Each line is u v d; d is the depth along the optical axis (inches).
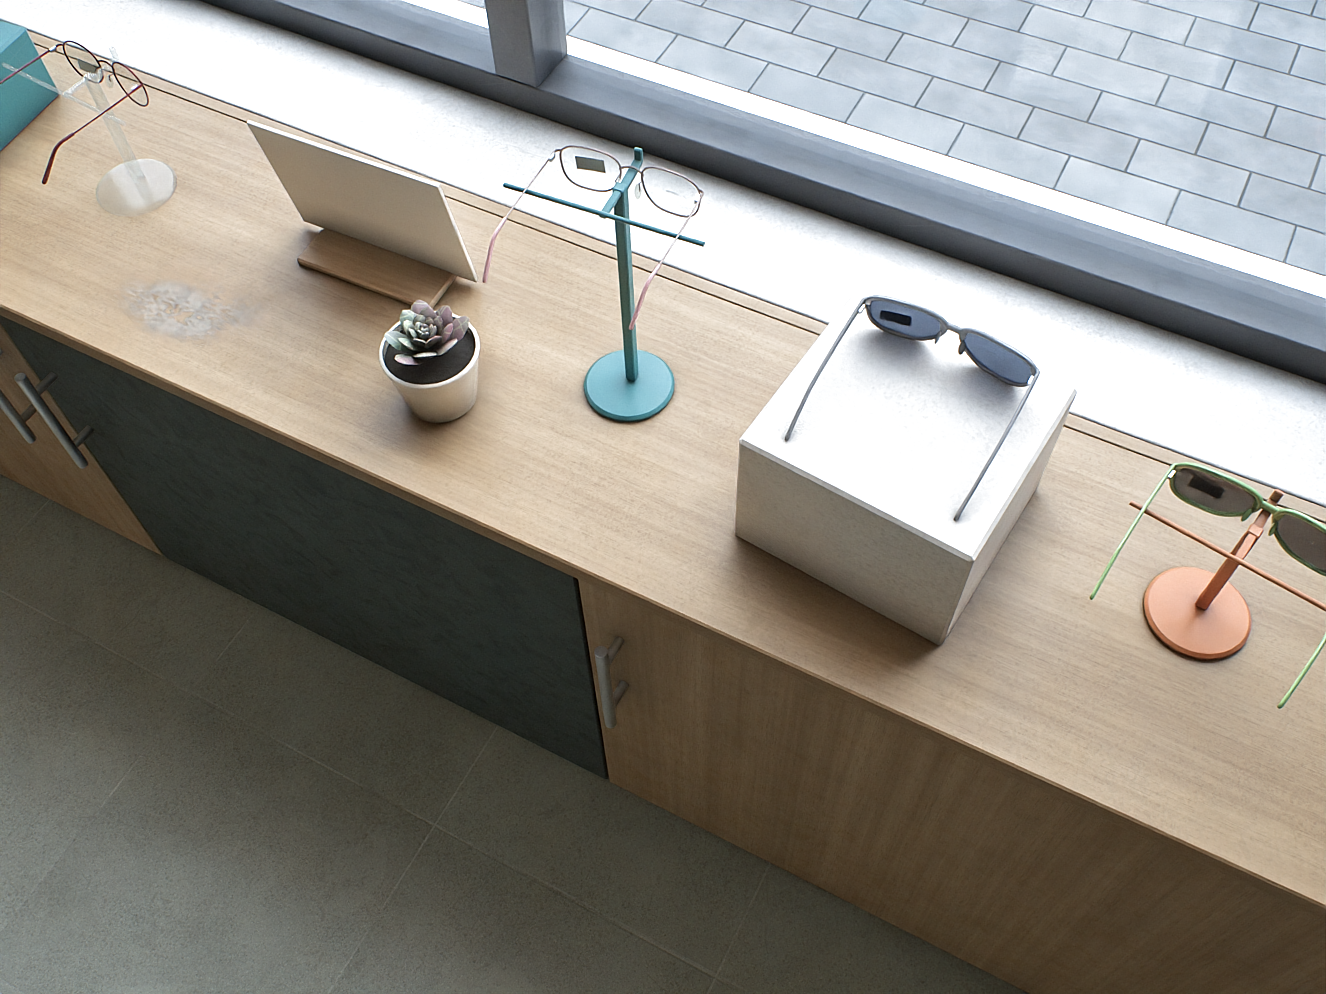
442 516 43.50
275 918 59.24
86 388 51.63
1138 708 38.10
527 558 43.15
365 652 61.92
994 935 49.70
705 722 46.99
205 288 48.81
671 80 56.37
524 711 56.80
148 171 52.65
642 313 47.54
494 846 60.92
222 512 55.65
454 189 51.60
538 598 45.48
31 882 60.48
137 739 64.50
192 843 61.37
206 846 61.27
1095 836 38.53
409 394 42.92
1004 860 43.39
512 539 42.11
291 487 48.97
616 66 57.01
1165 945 42.35
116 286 48.98
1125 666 38.89
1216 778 36.81
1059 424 38.11
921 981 56.97
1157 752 37.30
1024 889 44.54
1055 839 40.08
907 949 57.76
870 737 40.89
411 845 61.05
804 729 43.00
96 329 47.75
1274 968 39.63
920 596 37.79
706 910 58.97
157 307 48.31
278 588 60.63
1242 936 38.96
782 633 39.81
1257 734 37.54
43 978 57.96
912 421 37.53
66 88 55.84
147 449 53.91
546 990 57.14
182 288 48.80
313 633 67.70
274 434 45.14
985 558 37.90
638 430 44.45
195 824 61.90
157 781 63.20
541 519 42.44
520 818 61.68
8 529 71.94
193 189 51.97
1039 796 38.26
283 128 53.98
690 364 46.08
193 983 57.68
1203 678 38.60
